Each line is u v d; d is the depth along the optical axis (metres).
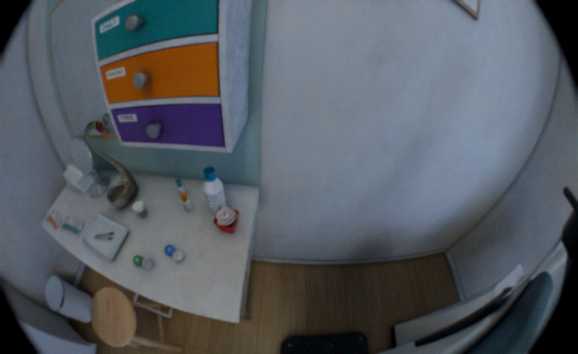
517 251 0.419
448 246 1.138
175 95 0.255
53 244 0.478
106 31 0.152
